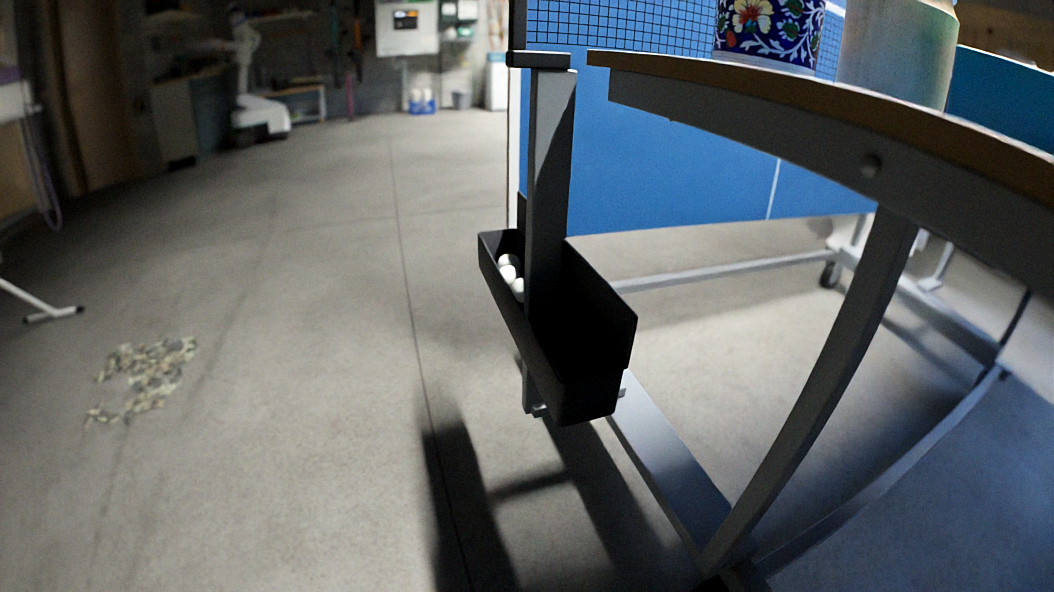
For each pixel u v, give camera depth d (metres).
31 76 1.901
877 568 0.585
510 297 0.580
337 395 0.988
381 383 1.038
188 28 3.219
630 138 0.880
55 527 0.485
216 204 2.200
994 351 0.870
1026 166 0.100
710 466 0.850
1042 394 0.927
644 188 0.951
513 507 0.765
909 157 0.169
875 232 0.240
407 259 1.618
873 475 0.784
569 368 0.551
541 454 0.881
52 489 0.555
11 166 2.267
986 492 0.666
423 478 0.809
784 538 0.682
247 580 0.556
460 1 4.643
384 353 1.139
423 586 0.612
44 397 0.774
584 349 0.546
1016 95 0.156
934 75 0.232
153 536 0.569
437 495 0.777
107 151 2.745
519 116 0.783
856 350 0.269
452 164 2.837
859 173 0.202
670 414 0.987
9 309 1.108
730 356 1.180
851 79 0.286
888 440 0.869
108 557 0.491
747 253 1.803
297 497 0.729
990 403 0.933
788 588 0.590
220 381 0.978
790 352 1.197
